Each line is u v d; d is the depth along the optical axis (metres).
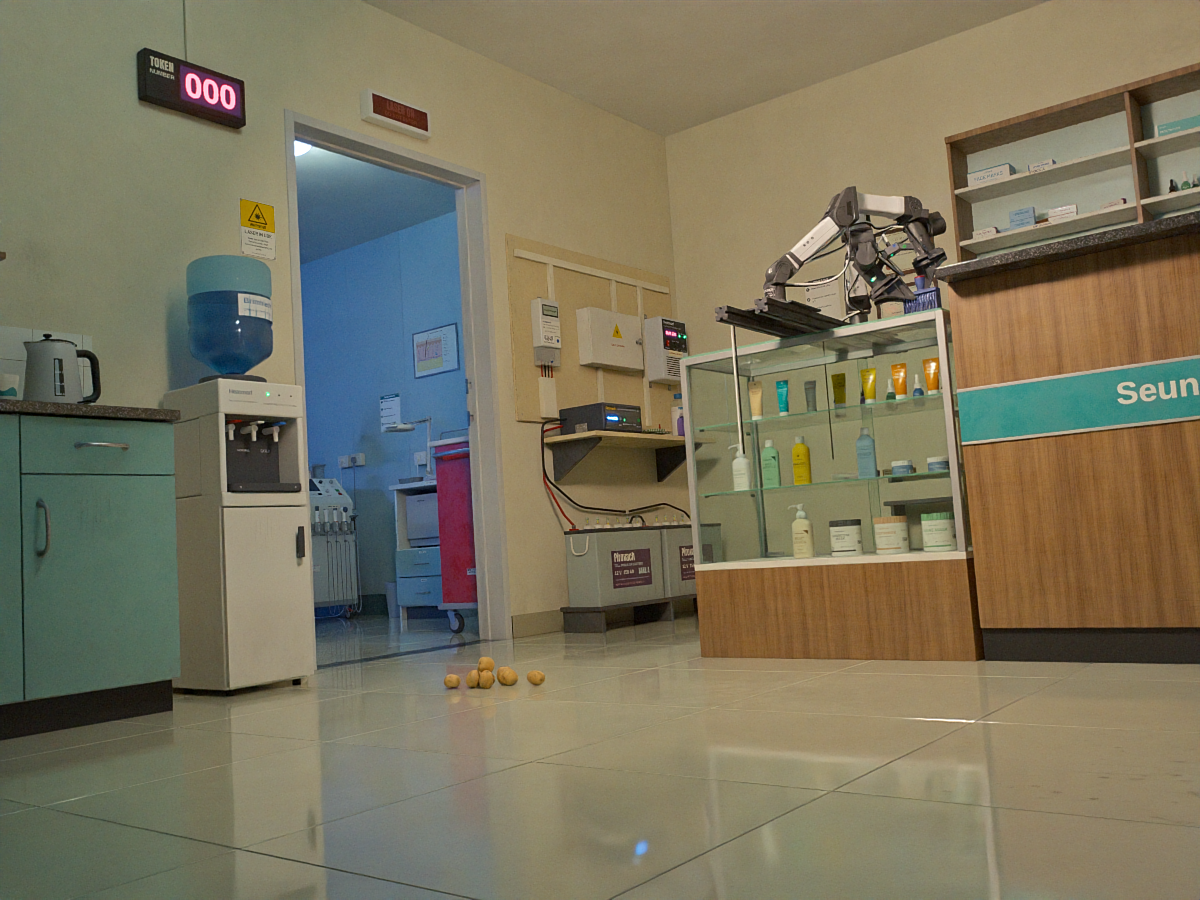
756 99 5.713
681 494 5.898
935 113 5.161
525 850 1.371
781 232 5.665
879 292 3.166
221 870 1.375
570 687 2.946
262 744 2.337
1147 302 2.682
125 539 2.917
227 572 3.269
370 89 4.356
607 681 3.022
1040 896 1.083
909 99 5.244
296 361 3.985
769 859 1.265
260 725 2.620
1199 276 2.612
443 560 5.289
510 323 4.943
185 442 3.424
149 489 2.986
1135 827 1.297
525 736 2.214
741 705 2.431
